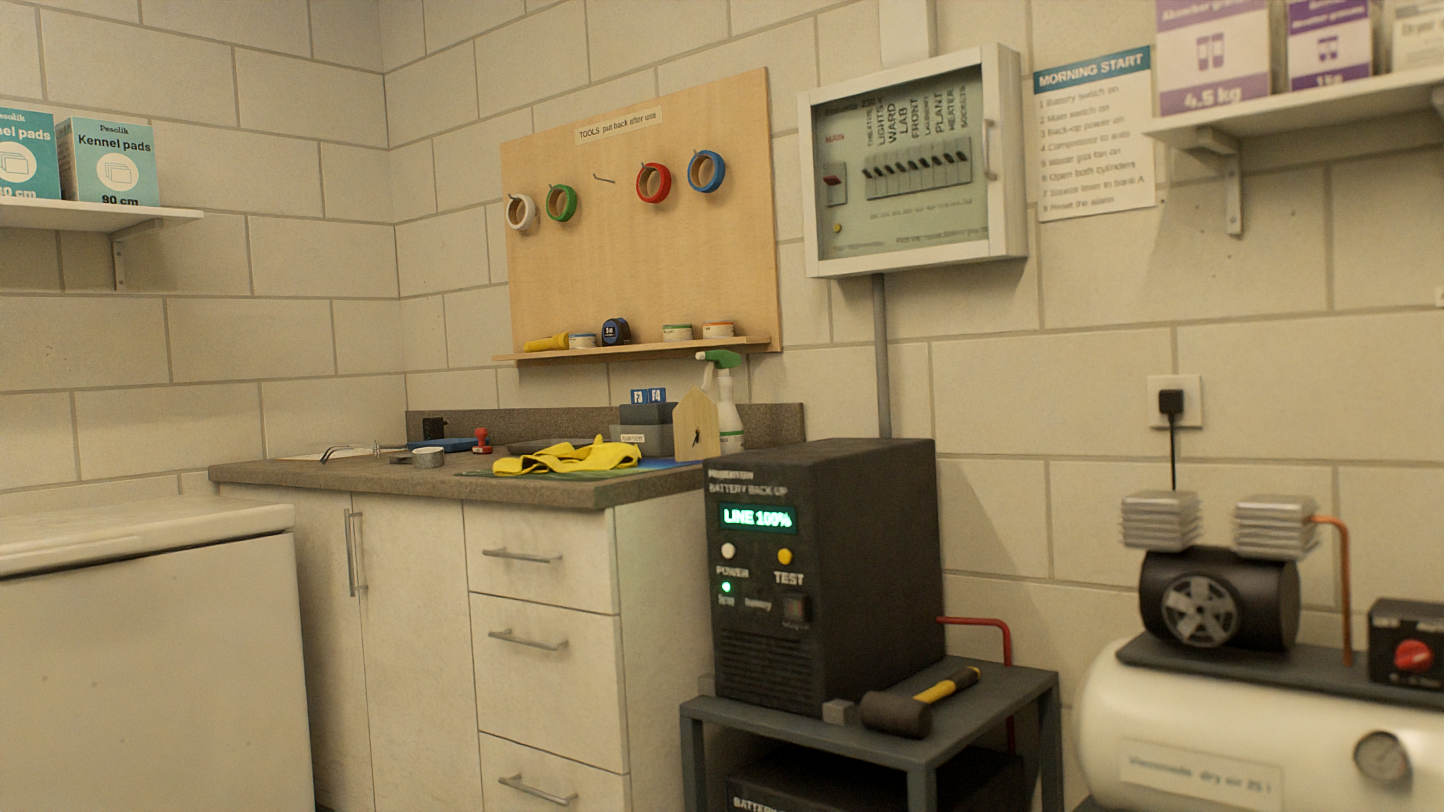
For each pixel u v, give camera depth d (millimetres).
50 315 2394
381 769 2248
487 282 2818
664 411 2220
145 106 2557
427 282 3001
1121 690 1424
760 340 2153
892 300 2000
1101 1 1701
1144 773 1379
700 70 2270
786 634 1669
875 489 1748
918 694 1737
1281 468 1580
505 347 2789
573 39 2525
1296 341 1554
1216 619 1348
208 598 2089
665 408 2218
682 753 1759
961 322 1909
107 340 2486
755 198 2180
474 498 1910
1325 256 1522
